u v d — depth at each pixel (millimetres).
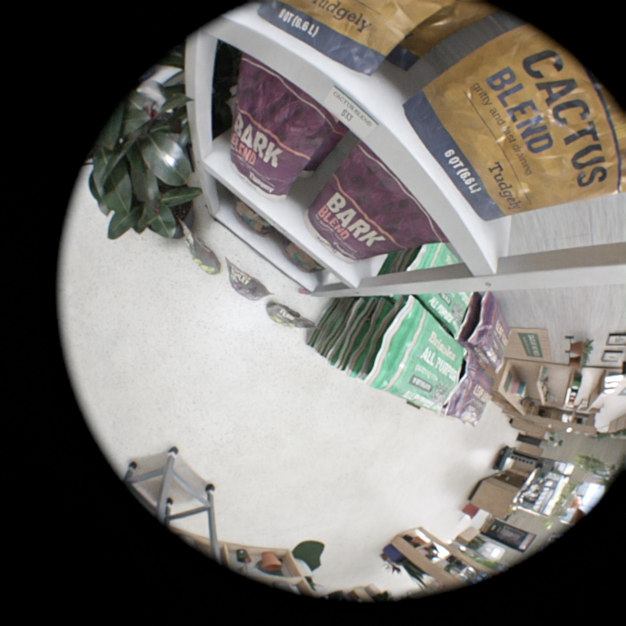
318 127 282
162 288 695
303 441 1047
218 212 761
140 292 618
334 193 411
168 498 430
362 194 380
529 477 2982
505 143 158
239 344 914
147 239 637
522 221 622
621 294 487
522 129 135
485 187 220
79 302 352
